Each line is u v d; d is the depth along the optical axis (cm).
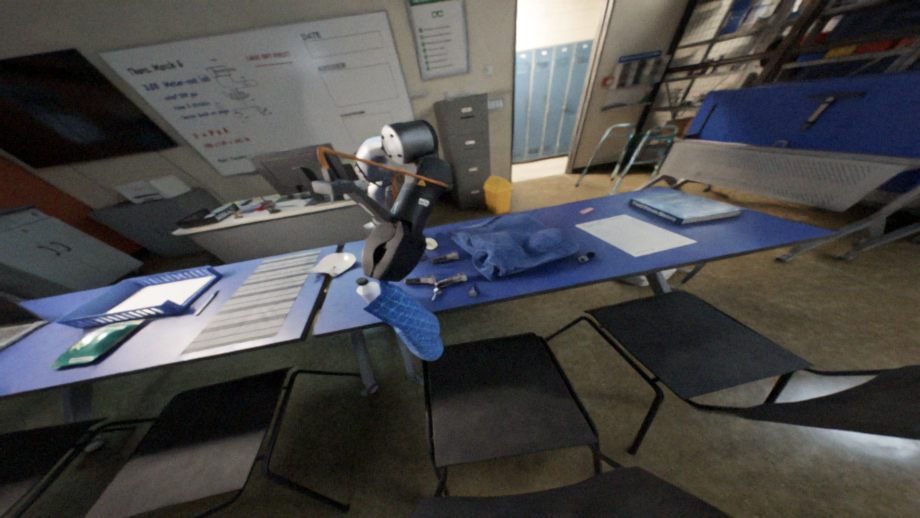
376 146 42.0
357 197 30.9
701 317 77.8
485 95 200.8
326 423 102.6
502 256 65.5
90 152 226.8
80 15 171.0
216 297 80.2
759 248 63.5
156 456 65.1
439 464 54.6
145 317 75.0
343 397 111.3
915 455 71.5
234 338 62.1
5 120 200.5
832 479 69.8
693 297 84.5
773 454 75.8
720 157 166.2
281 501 82.8
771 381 92.8
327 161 147.9
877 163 111.4
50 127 208.5
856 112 123.8
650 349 71.3
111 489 59.8
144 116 213.3
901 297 114.8
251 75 209.1
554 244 67.6
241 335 62.7
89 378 57.5
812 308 116.3
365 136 261.7
